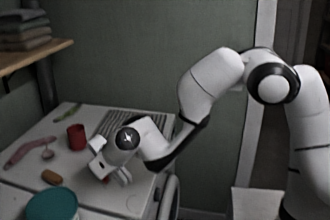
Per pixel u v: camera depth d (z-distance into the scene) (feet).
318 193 1.875
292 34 10.723
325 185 1.827
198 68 2.067
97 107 4.937
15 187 3.153
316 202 2.147
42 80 5.074
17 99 4.777
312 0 9.723
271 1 3.635
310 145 1.919
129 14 4.533
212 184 5.293
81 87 5.524
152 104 5.066
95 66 5.196
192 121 2.137
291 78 1.674
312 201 2.157
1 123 4.426
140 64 4.826
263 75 1.710
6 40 3.683
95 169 2.477
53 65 5.561
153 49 4.622
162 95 4.912
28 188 3.051
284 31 10.834
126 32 4.680
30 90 5.107
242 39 4.040
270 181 6.695
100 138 2.835
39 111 5.415
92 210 2.768
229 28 4.048
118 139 2.209
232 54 1.965
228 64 1.930
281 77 1.667
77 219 2.361
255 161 7.570
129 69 4.949
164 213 3.466
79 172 3.269
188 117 2.152
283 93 1.686
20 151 3.732
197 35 4.262
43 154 3.488
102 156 2.528
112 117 4.522
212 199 5.445
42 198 2.439
